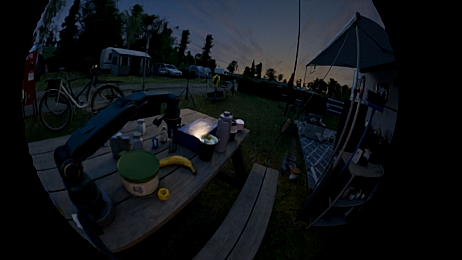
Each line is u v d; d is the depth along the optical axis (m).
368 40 0.801
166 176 0.449
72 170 0.136
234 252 0.300
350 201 0.375
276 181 0.812
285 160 1.753
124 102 0.298
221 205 0.958
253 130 2.872
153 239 0.507
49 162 0.201
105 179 0.328
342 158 0.656
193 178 0.467
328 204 0.515
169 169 0.491
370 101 0.383
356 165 0.474
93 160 0.385
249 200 0.642
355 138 0.759
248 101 6.432
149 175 0.313
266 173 0.909
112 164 0.414
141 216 0.250
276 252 0.404
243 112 4.282
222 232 0.421
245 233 0.411
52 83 1.303
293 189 1.137
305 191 1.068
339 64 2.802
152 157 0.397
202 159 0.589
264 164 1.651
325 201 0.583
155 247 0.440
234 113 4.023
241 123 0.972
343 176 0.531
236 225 0.464
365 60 1.602
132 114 0.316
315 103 3.330
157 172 0.354
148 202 0.309
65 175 0.117
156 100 0.430
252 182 0.806
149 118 0.961
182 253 0.444
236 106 5.006
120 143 0.444
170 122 0.518
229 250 0.313
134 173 0.304
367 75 2.163
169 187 0.397
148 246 0.428
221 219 0.792
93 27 9.684
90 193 0.168
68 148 0.153
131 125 0.786
